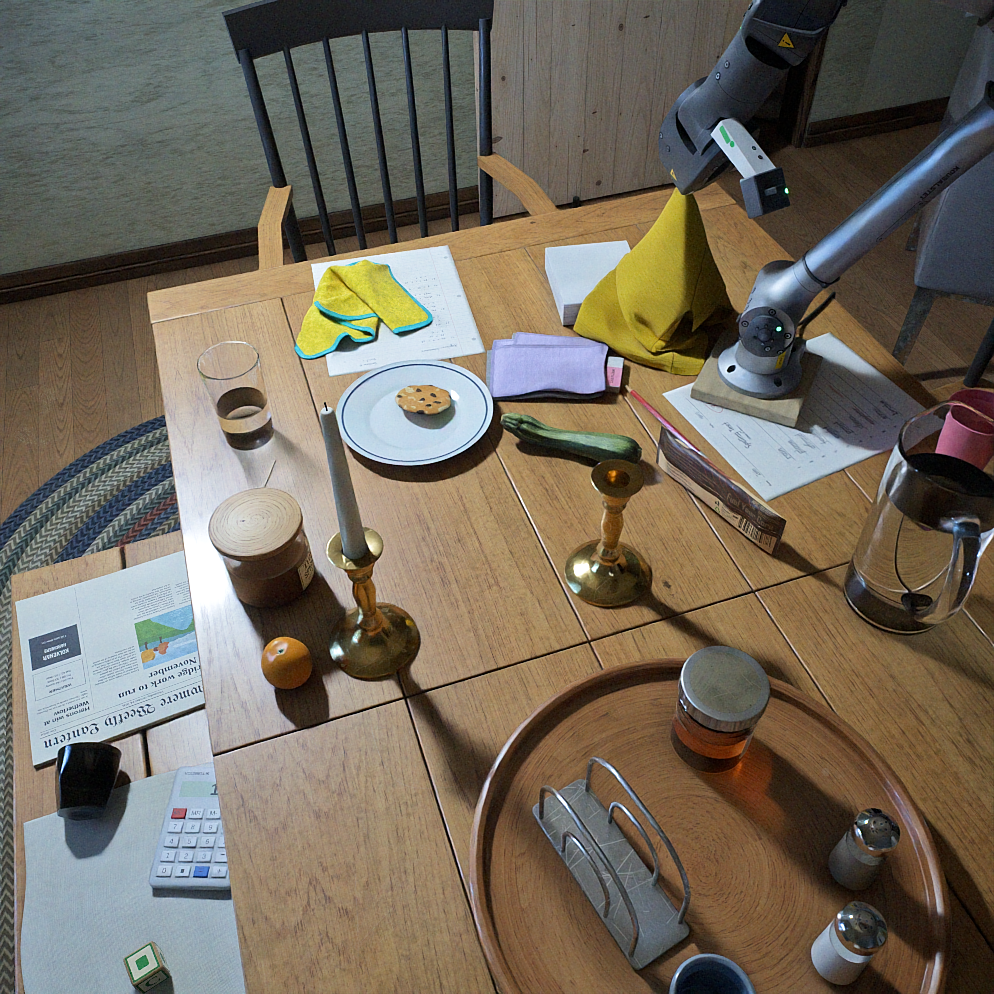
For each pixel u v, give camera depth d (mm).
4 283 2631
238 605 977
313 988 722
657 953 697
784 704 844
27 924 1044
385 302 1317
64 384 2419
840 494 1070
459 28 1664
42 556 2011
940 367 2399
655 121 2872
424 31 2537
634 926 654
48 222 2565
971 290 2091
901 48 3081
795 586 980
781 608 961
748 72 929
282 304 1351
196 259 2769
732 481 1006
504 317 1317
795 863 745
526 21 2524
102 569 1398
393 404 1184
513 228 1480
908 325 2228
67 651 1290
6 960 1446
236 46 1571
